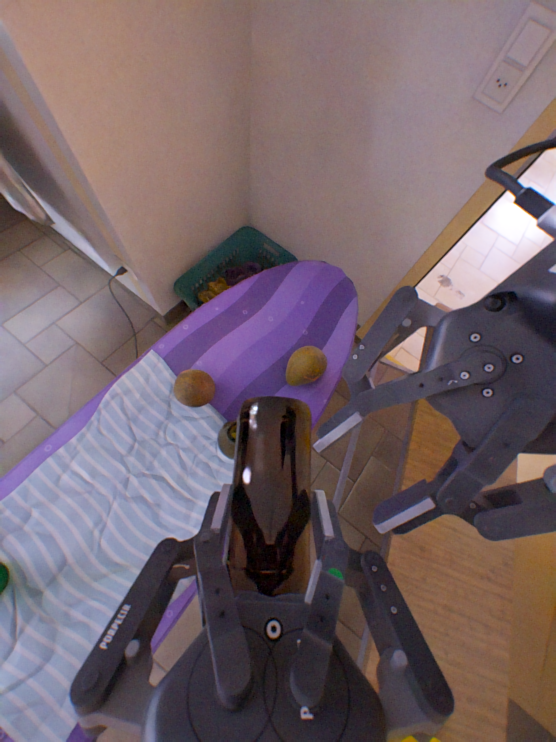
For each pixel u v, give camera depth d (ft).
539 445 0.368
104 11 1.743
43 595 1.250
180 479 1.506
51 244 4.846
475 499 0.426
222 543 0.498
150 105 2.318
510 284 0.360
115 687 0.294
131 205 2.761
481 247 6.586
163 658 3.155
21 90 1.883
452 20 1.850
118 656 0.301
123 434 1.542
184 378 1.430
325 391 1.838
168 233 3.400
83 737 1.125
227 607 0.346
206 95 2.662
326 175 3.235
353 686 0.303
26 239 4.806
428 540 2.169
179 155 2.841
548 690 2.386
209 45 2.390
